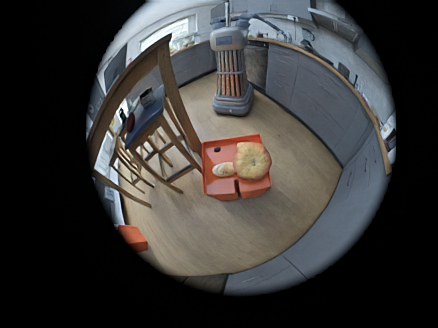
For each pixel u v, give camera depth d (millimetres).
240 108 1236
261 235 548
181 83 1893
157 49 156
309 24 420
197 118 1364
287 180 863
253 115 1354
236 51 866
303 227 500
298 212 641
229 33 647
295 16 384
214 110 1349
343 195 334
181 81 1863
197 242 439
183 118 453
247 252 402
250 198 794
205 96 1661
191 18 1021
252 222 650
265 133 1188
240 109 1240
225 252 395
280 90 1226
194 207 718
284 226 576
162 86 468
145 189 682
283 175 898
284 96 1225
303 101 1019
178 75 1716
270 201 764
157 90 450
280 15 569
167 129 407
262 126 1247
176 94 359
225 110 1293
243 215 697
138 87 1020
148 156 701
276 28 772
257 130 1216
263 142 1121
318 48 704
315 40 631
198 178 901
